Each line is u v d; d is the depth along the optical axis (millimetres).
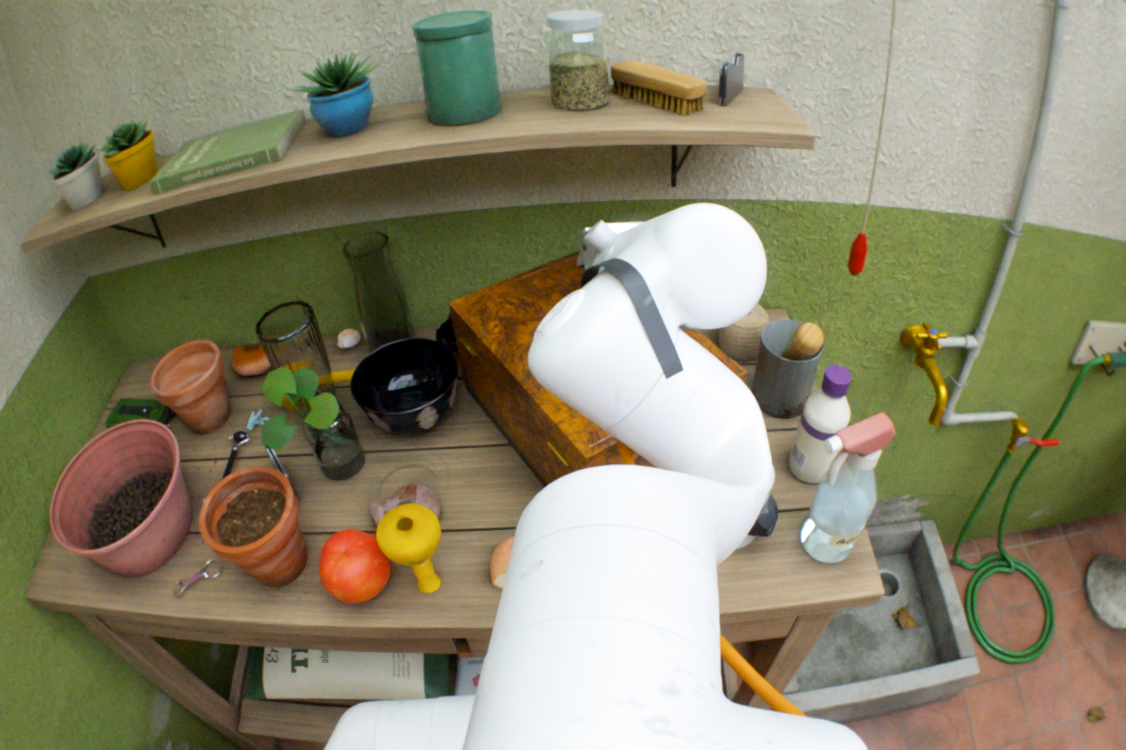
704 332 1030
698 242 356
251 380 1050
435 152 700
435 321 1109
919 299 1042
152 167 763
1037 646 1365
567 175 910
